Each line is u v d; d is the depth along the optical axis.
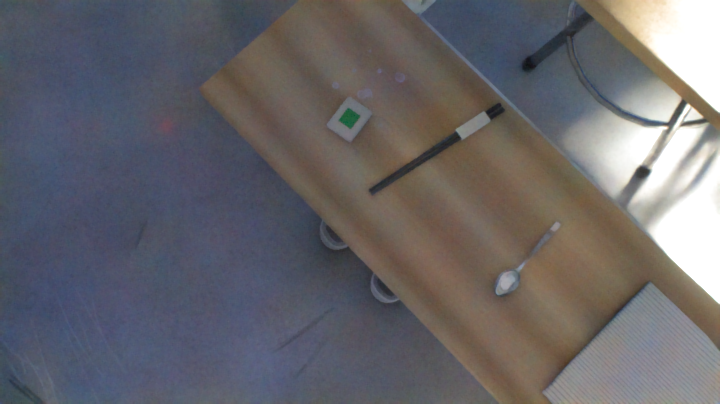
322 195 1.245
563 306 1.218
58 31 1.735
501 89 1.732
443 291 1.219
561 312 1.217
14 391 1.584
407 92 1.282
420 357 1.612
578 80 1.740
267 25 1.750
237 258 1.645
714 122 0.967
